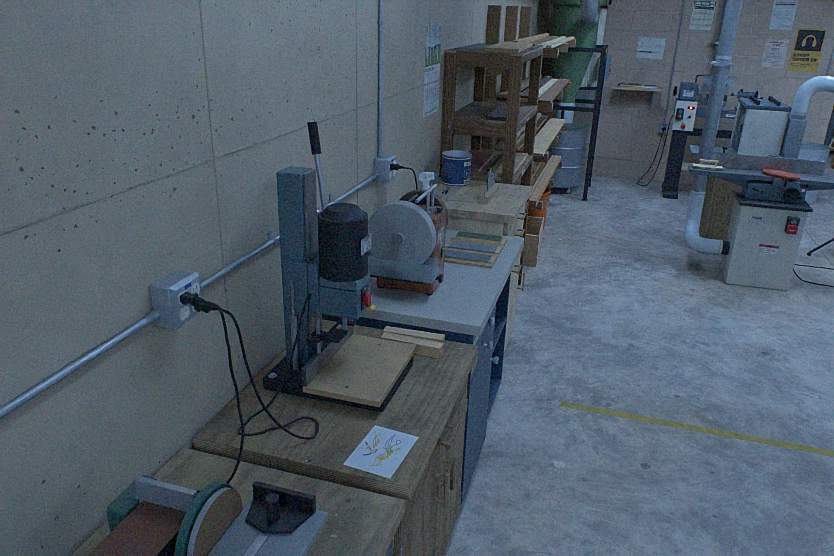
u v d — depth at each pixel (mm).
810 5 6704
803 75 6937
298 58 1984
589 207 6647
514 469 2848
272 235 1978
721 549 2456
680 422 3209
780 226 4621
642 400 3381
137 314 1442
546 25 7447
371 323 2326
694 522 2582
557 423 3173
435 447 1875
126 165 1347
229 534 1151
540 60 4152
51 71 1140
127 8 1291
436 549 2109
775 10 6805
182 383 1638
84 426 1333
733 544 2481
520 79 3456
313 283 1829
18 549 1213
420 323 2255
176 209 1522
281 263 1857
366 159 2638
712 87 4877
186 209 1558
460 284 2516
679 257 5365
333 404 1850
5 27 1046
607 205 6733
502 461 2896
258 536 1149
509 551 2419
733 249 4769
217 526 1135
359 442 1693
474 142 4461
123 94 1312
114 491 1448
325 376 1876
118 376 1410
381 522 1434
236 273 1811
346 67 2330
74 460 1319
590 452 2972
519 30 5705
